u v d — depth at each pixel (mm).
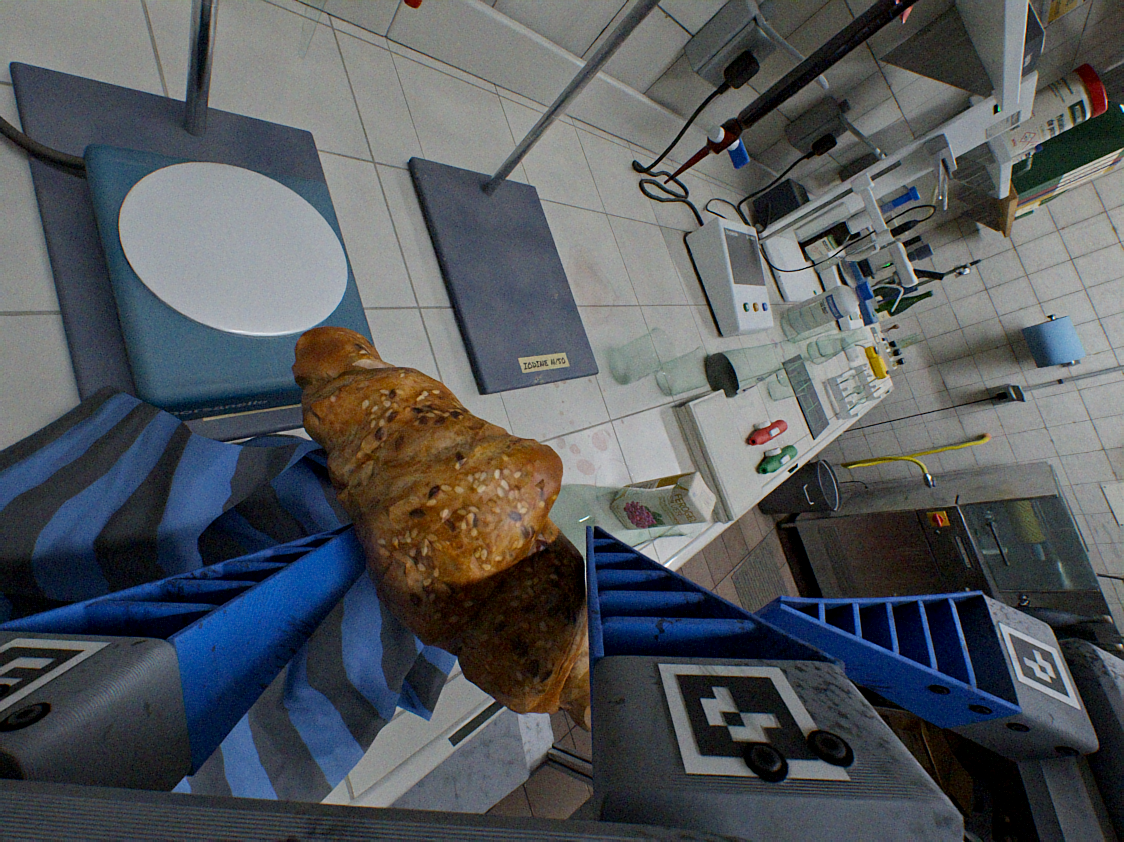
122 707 66
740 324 767
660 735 55
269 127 346
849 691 62
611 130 738
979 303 2327
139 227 227
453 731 320
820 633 134
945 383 2478
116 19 310
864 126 1039
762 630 79
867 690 2841
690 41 626
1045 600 2266
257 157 334
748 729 56
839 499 2463
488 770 956
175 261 233
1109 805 117
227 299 244
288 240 276
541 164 594
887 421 2646
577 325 523
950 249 2371
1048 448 2235
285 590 104
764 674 65
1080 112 977
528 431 447
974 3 592
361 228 390
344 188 390
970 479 2284
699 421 608
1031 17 600
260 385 248
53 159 246
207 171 256
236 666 89
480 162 516
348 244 377
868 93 908
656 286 701
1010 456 2339
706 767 51
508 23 502
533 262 504
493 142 542
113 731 65
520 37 522
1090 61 1077
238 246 256
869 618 143
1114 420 2067
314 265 282
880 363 1485
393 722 298
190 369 228
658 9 565
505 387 426
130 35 313
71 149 262
